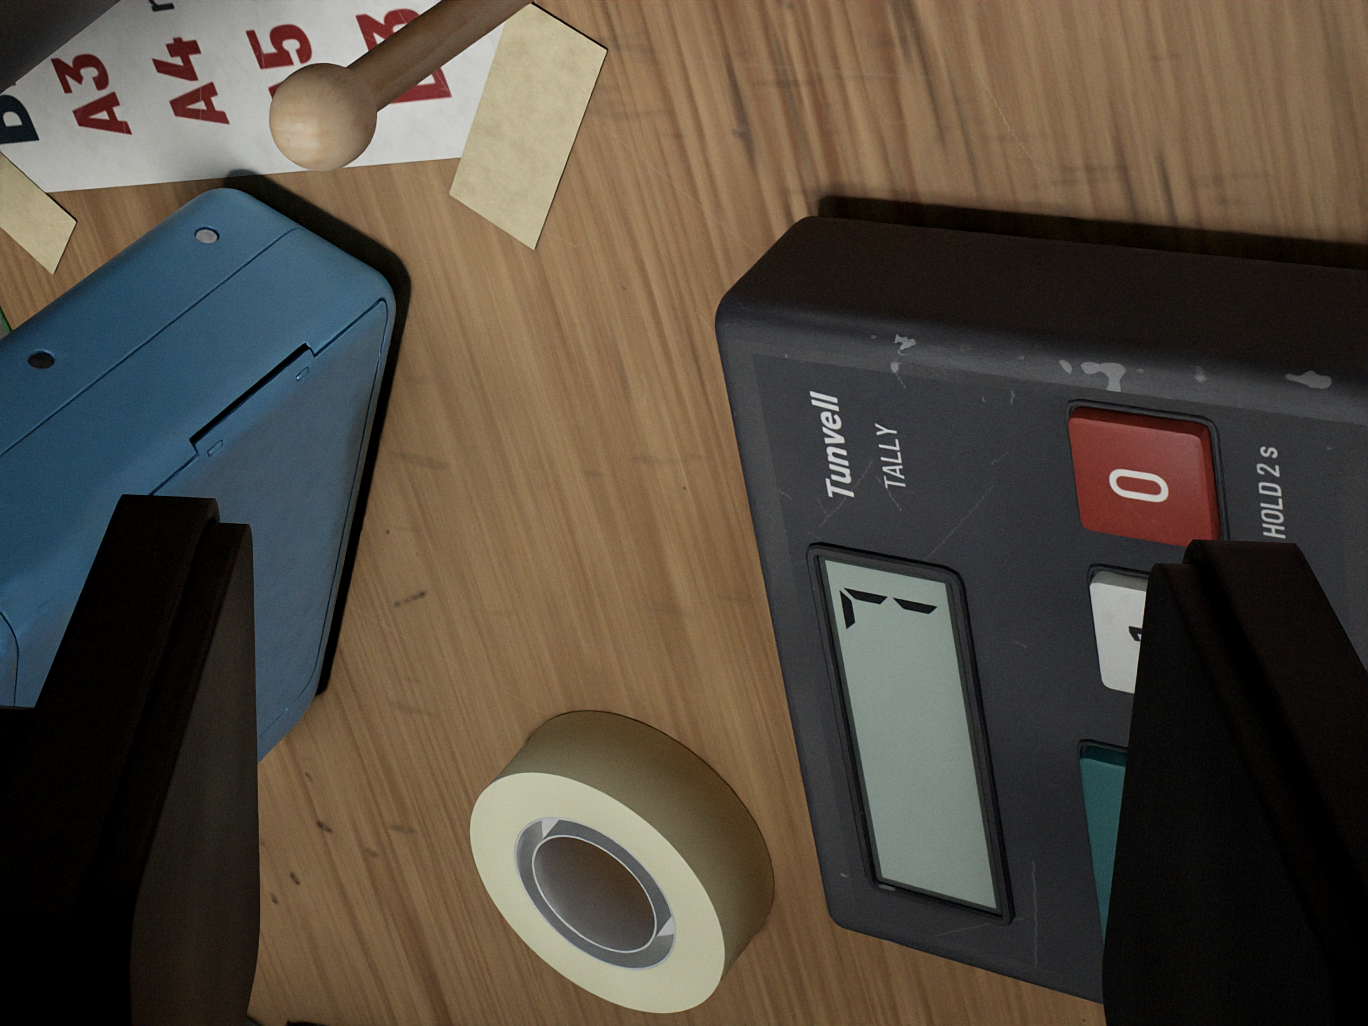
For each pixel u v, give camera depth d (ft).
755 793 1.454
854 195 1.217
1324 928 0.326
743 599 1.388
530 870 1.533
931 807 1.201
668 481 1.383
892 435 1.114
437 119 1.367
